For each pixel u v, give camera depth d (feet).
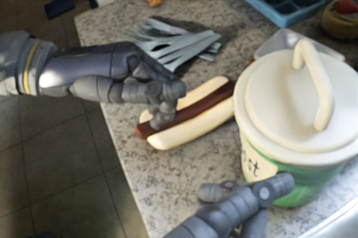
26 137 5.026
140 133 1.203
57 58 0.906
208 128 1.262
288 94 0.837
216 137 1.329
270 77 0.888
